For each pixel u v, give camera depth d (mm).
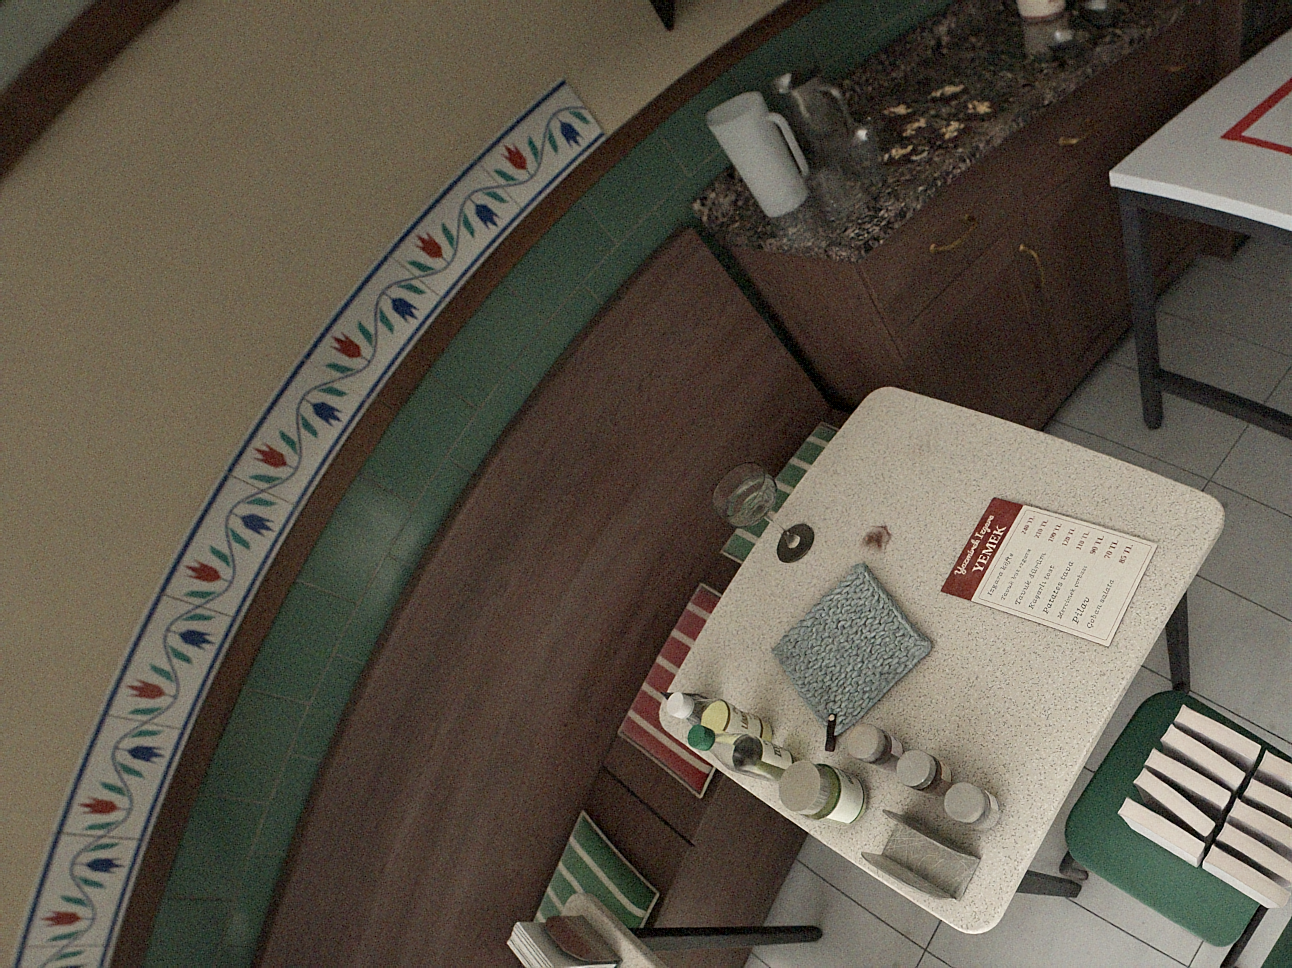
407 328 480
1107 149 1060
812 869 1525
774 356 1042
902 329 968
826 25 679
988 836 774
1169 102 1092
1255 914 1083
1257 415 1437
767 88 689
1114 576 813
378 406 496
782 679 810
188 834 450
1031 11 855
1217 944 1034
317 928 639
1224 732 884
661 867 1104
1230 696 1563
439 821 817
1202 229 1609
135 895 397
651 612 1106
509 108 429
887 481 851
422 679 707
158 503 322
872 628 798
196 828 458
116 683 335
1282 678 1568
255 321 334
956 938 1496
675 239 728
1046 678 799
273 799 553
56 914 319
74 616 284
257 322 336
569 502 827
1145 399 1557
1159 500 833
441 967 891
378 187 367
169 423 304
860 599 808
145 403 279
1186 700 1086
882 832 777
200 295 280
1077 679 798
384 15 276
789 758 746
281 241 318
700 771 1091
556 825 1080
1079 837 1058
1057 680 799
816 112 693
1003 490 841
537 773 994
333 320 400
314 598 526
